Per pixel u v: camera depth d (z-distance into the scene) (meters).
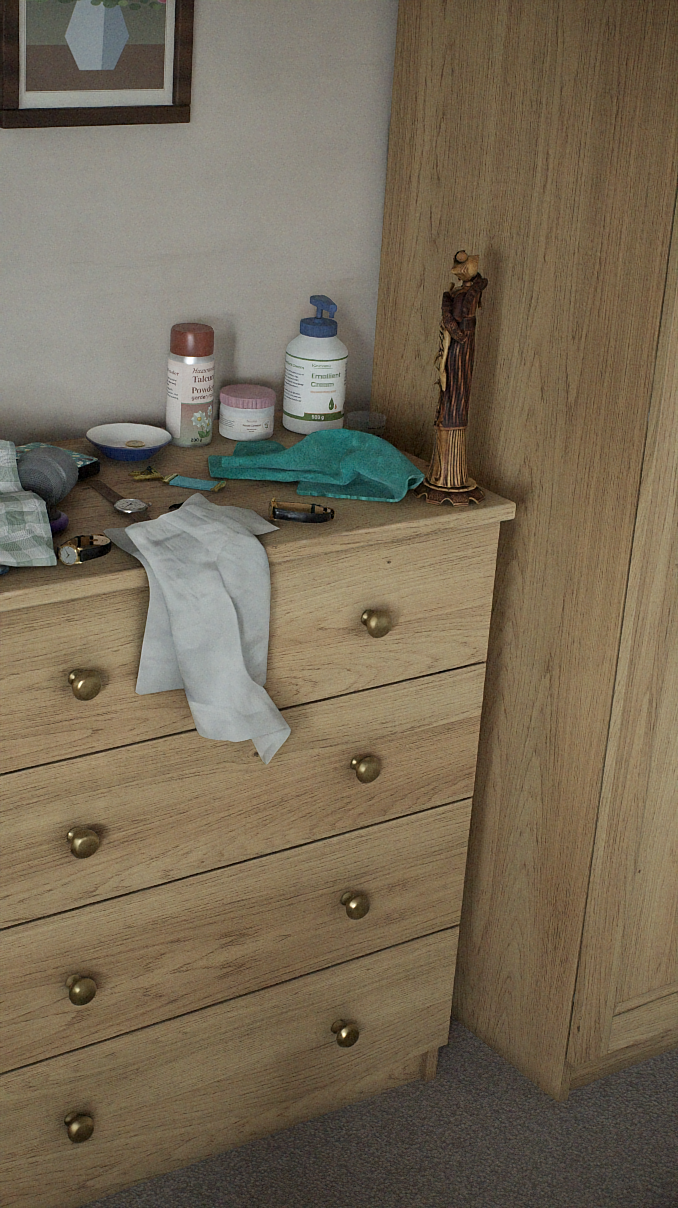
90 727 2.065
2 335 2.354
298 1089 2.454
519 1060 2.661
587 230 2.271
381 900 2.422
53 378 2.416
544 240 2.337
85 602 2.005
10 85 2.227
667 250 2.167
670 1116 2.590
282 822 2.276
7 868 2.065
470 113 2.413
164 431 2.408
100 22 2.277
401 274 2.589
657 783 2.468
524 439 2.432
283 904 2.324
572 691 2.435
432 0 2.438
